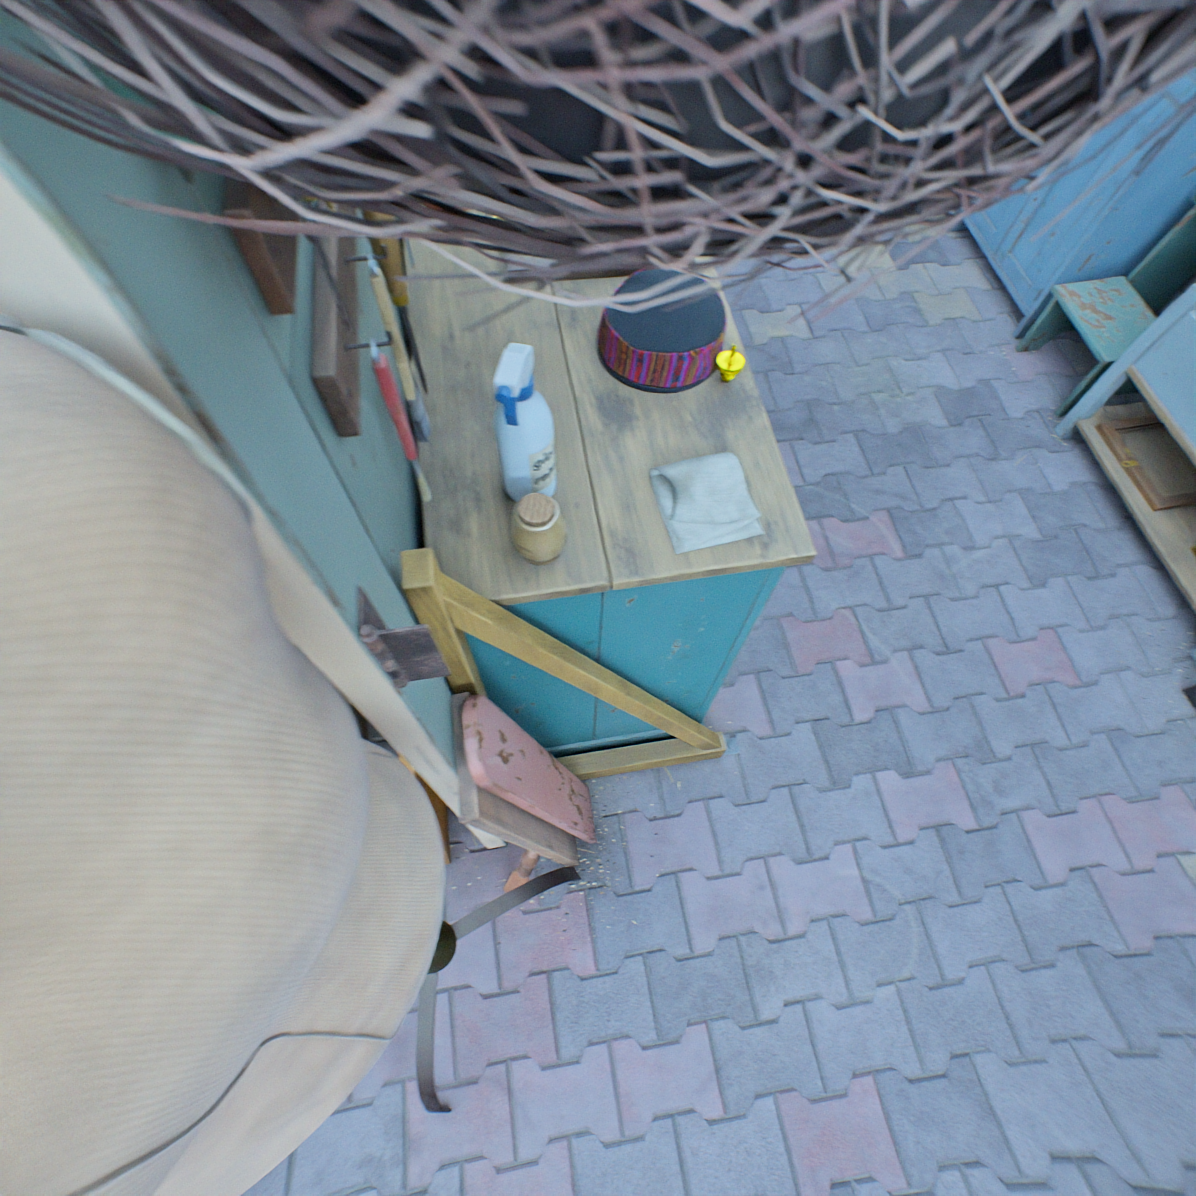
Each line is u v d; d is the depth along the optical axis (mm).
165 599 213
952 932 1470
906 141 150
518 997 1399
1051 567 1891
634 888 1500
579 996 1403
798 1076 1347
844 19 117
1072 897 1507
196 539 222
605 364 995
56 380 204
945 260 2467
